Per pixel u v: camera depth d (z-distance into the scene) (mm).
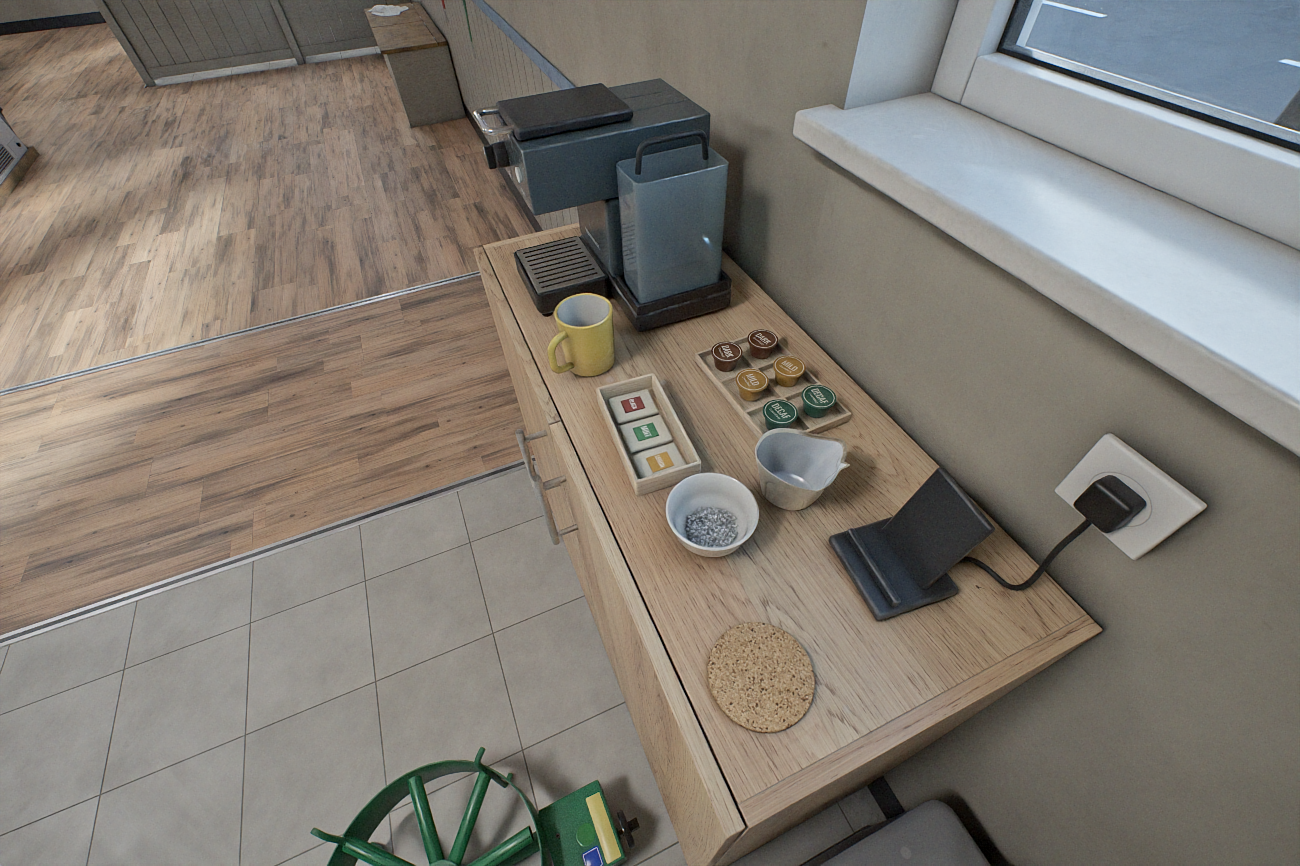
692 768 503
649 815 1187
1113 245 447
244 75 4676
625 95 817
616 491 670
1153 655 518
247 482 1815
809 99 701
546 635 1451
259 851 1167
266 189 3235
